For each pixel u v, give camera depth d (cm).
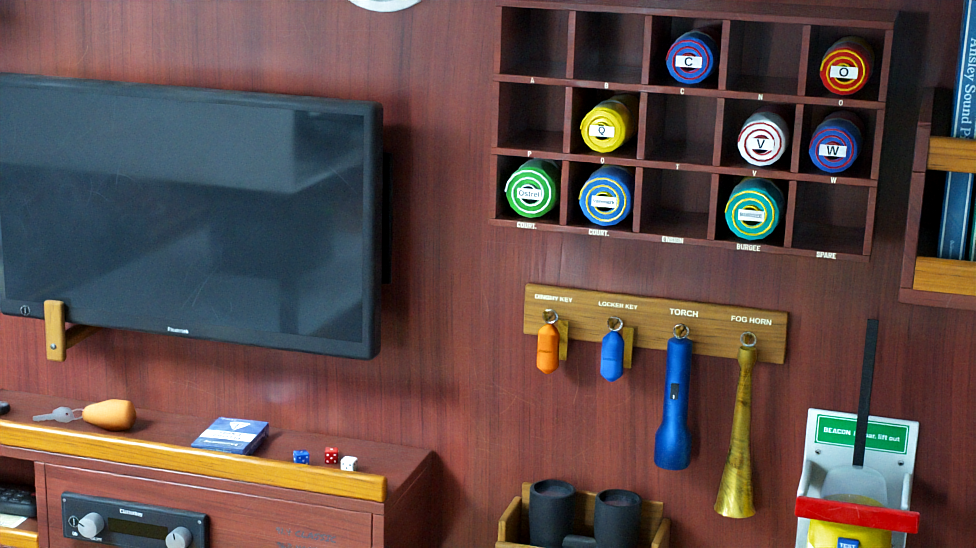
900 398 169.6
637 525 177.1
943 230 142.3
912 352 167.9
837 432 172.0
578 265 176.2
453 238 179.7
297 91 180.5
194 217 178.3
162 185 178.4
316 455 184.8
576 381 180.1
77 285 185.3
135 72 185.9
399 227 181.3
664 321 173.8
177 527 179.3
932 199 163.0
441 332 183.4
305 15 177.7
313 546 176.3
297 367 190.2
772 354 171.2
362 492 172.3
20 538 188.0
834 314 169.2
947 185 141.2
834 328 169.6
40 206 183.8
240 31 180.5
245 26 180.2
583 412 180.8
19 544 188.3
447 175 177.9
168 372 195.7
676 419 173.6
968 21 136.9
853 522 163.1
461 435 186.2
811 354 171.2
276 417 192.9
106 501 181.6
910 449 170.2
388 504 173.4
